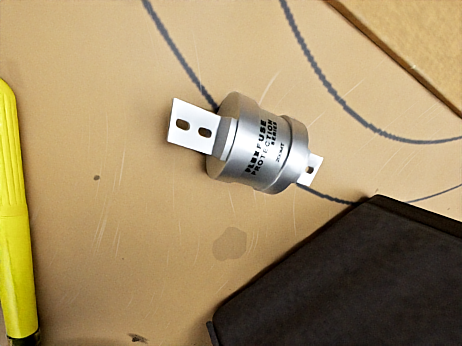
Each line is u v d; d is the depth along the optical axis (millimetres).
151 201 97
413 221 105
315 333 102
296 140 74
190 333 163
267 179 81
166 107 79
